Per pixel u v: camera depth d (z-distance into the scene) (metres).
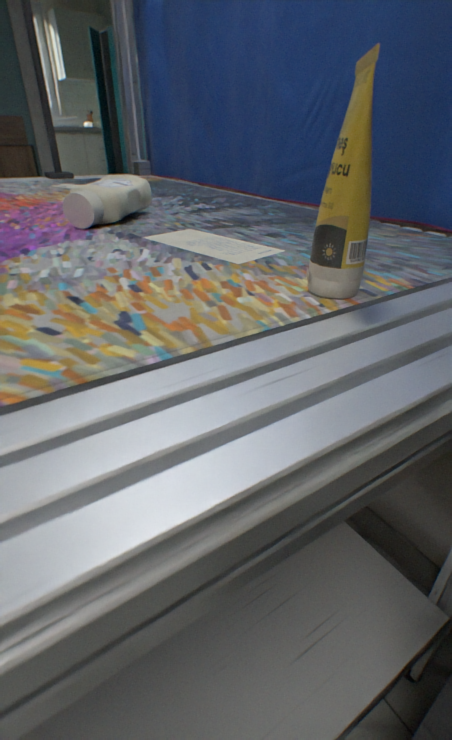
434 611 0.615
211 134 0.871
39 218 0.545
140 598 0.120
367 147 0.238
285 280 0.329
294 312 0.270
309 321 0.269
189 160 0.964
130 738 0.481
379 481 0.214
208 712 0.503
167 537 0.121
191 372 0.202
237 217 0.576
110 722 0.493
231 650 0.564
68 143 5.398
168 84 0.964
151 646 0.154
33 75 2.328
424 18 0.466
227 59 0.768
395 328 0.252
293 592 0.637
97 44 4.362
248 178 0.804
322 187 0.661
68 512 0.138
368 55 0.226
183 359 0.222
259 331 0.243
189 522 0.125
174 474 0.141
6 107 2.333
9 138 2.389
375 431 0.170
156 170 1.101
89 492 0.139
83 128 5.387
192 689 0.524
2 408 0.177
